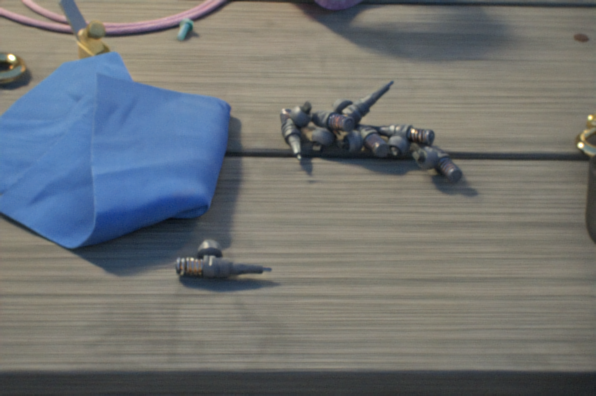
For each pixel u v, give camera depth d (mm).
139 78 866
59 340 672
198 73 875
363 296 710
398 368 669
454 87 879
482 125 845
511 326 698
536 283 727
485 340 689
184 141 778
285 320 692
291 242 743
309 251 737
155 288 706
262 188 780
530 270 735
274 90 864
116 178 733
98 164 747
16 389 659
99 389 663
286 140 812
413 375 669
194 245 736
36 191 750
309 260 731
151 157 758
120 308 693
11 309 688
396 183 792
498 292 719
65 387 660
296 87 869
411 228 759
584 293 723
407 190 787
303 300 705
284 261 729
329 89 869
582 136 828
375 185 789
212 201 768
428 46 918
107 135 772
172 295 703
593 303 717
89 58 856
